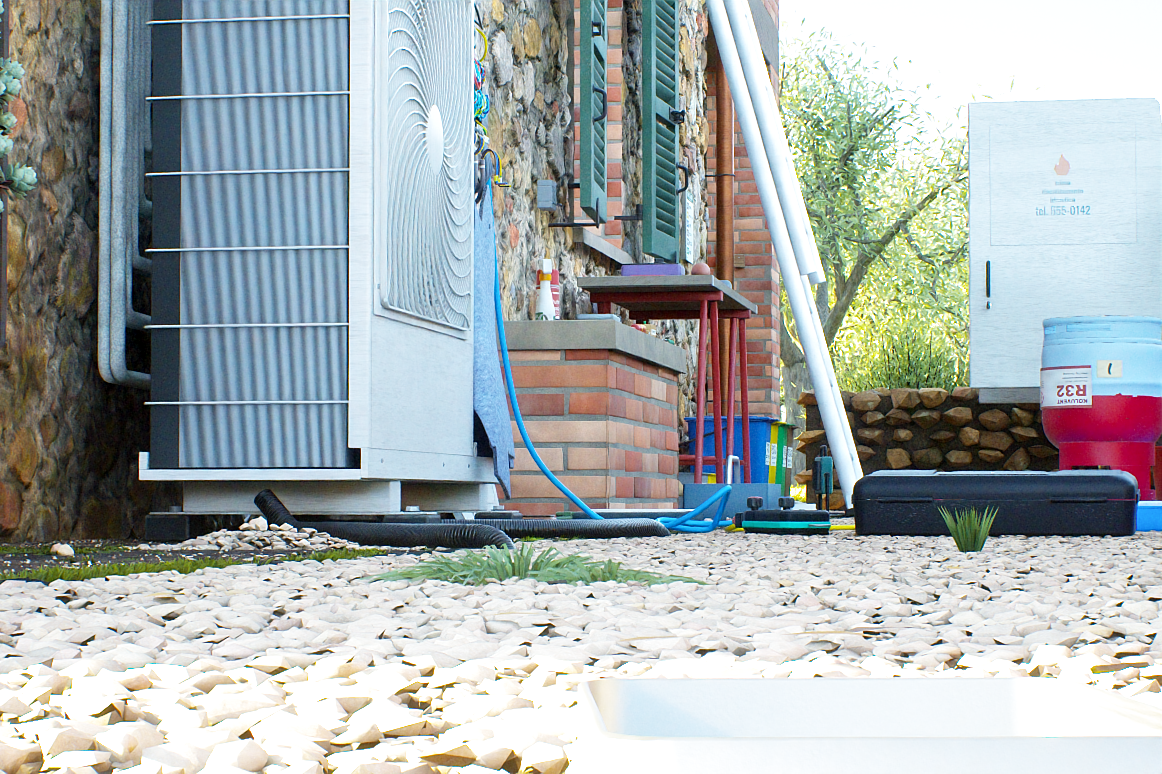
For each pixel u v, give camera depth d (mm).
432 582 1875
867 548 3160
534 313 7319
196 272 3618
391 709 715
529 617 1295
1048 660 976
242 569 2115
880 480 4170
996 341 11280
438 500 4319
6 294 3259
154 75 3642
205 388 3608
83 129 3894
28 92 3688
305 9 3607
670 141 9222
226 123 3620
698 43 10988
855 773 382
